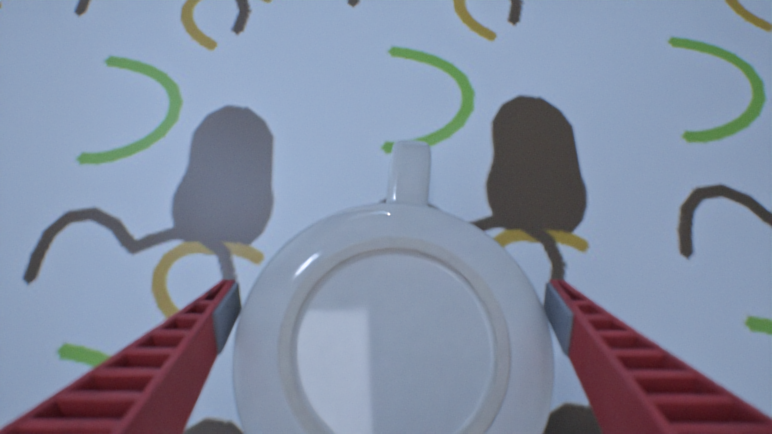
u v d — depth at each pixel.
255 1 0.275
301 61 0.262
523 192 0.238
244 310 0.138
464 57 0.263
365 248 0.137
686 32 0.268
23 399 0.209
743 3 0.274
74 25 0.270
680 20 0.270
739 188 0.239
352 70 0.260
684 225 0.233
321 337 0.132
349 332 0.132
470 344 0.131
